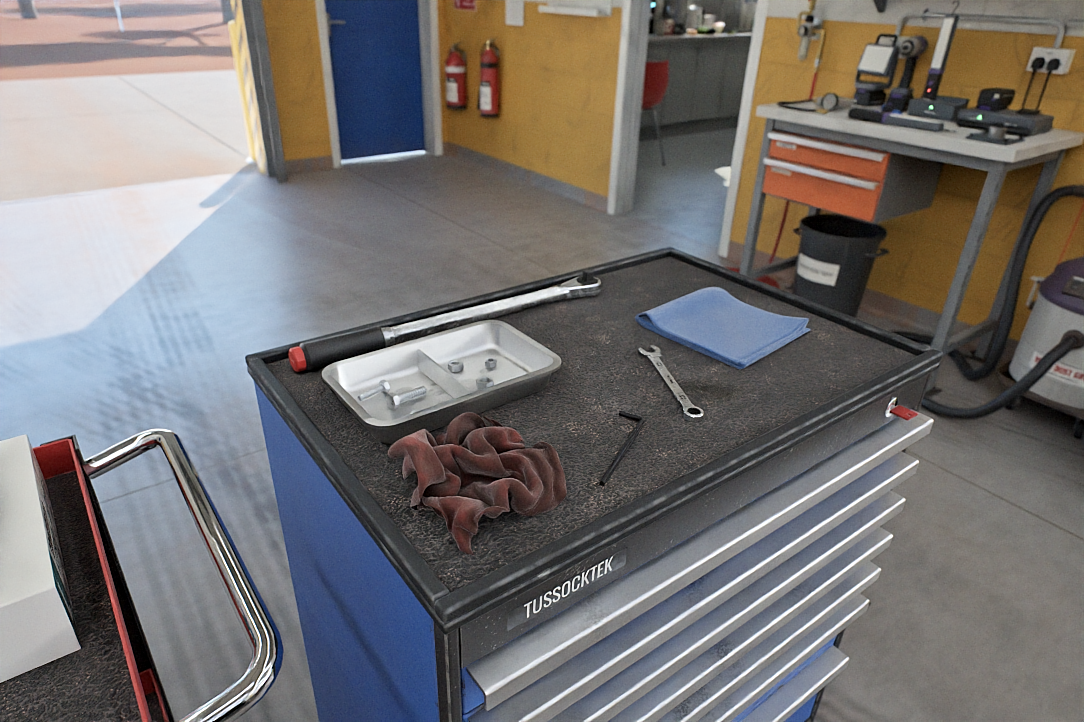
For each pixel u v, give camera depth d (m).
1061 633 1.660
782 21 3.260
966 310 2.942
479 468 0.631
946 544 1.917
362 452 0.694
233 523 1.930
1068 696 1.512
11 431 2.289
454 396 0.777
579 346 0.904
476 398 0.726
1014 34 2.552
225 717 0.482
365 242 3.979
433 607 0.524
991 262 2.816
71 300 3.200
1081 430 2.344
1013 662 1.585
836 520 0.838
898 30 2.845
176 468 0.696
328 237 4.041
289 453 0.800
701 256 3.894
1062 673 1.563
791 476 0.775
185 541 1.865
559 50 4.549
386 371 0.813
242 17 4.711
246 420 2.375
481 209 4.594
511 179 5.295
